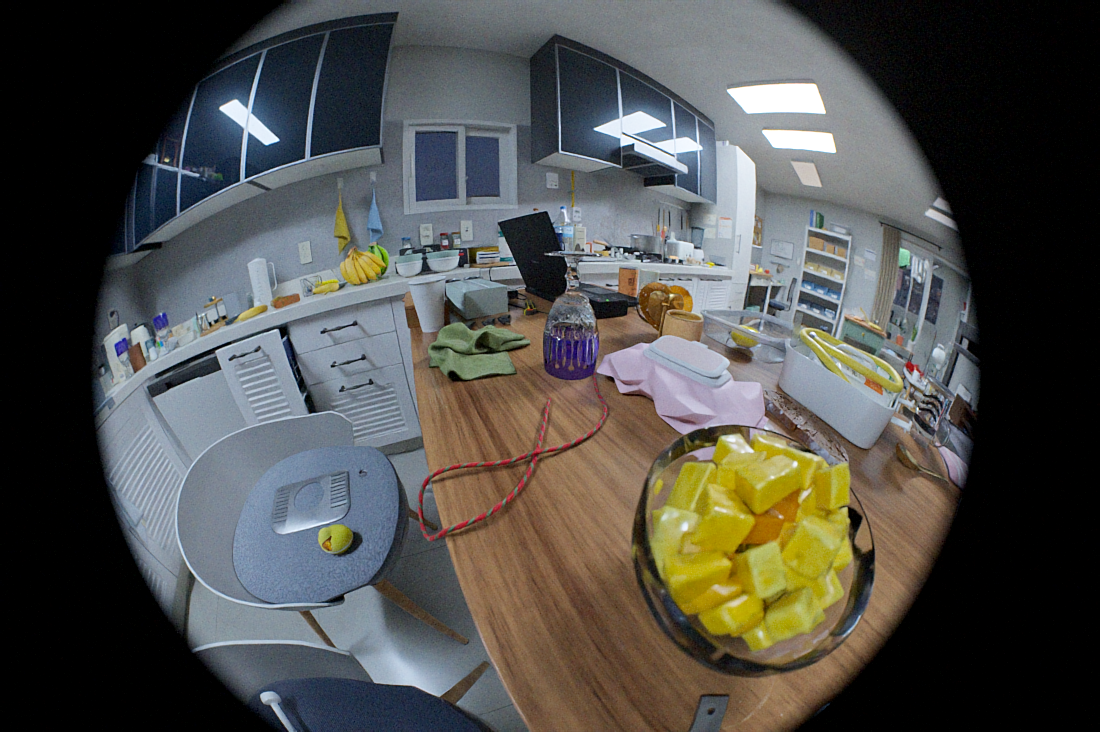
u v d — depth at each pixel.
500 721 0.274
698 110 1.363
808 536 0.057
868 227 1.480
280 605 0.155
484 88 1.043
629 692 0.070
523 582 0.146
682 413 0.258
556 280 0.743
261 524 0.311
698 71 0.839
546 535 0.181
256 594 0.182
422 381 0.397
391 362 1.001
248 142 0.413
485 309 0.710
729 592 0.069
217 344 0.551
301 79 0.389
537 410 0.330
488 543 0.174
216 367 0.533
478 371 0.418
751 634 0.052
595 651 0.099
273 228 0.865
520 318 0.687
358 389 0.968
